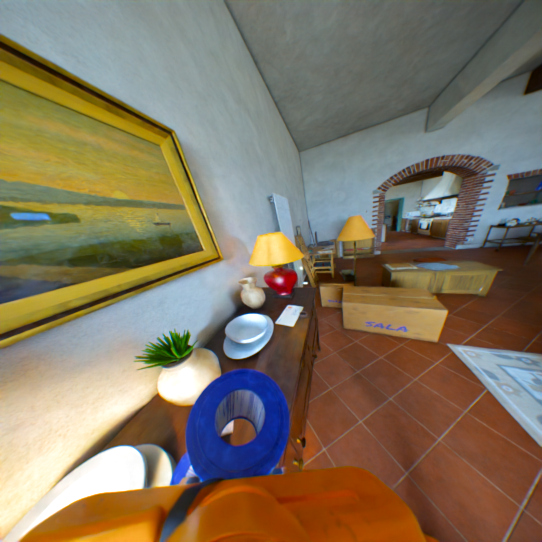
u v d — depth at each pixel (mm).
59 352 400
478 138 2997
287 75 1912
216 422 184
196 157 860
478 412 951
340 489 96
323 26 1483
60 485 311
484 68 1947
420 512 673
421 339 1508
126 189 520
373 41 1686
